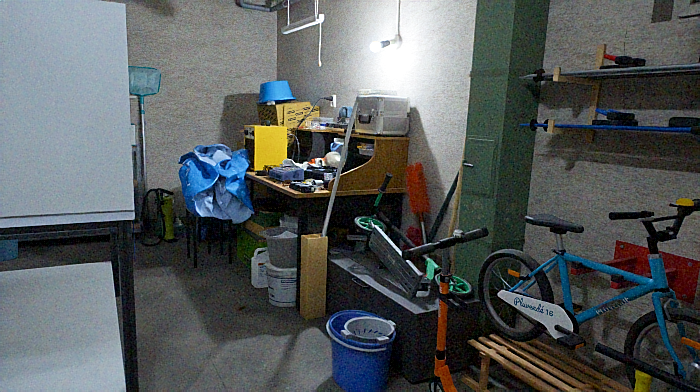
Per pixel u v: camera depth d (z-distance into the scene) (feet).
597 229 6.616
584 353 6.897
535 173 7.477
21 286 8.450
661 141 5.821
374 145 9.911
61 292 8.256
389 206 11.144
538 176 7.431
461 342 7.517
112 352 6.330
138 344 8.118
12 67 4.411
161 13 14.930
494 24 7.103
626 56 5.637
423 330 7.074
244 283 11.163
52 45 4.524
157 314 9.315
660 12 5.910
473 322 7.571
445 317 6.206
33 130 4.573
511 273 6.540
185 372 7.319
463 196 7.889
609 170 6.419
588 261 5.521
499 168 7.180
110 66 4.780
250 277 11.579
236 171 11.589
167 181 15.902
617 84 6.259
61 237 13.391
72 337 6.690
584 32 6.627
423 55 9.745
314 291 9.322
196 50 15.621
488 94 7.283
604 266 5.353
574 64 6.787
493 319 6.869
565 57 6.906
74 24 4.576
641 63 5.787
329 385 7.127
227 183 11.520
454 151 9.085
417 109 10.016
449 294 6.080
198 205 11.476
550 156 7.219
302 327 9.007
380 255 8.386
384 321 7.214
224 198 11.798
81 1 4.570
